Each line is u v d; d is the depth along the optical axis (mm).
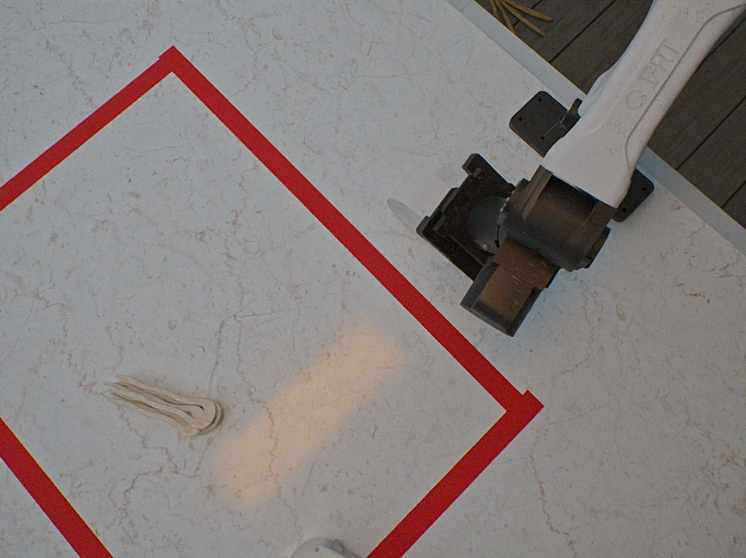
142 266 805
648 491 732
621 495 731
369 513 731
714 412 752
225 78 867
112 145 846
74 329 787
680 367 765
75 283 801
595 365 767
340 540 724
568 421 752
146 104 860
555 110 837
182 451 750
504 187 671
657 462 739
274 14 890
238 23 888
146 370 774
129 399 754
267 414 759
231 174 834
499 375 766
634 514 726
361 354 775
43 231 819
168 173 835
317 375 769
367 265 801
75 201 828
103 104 860
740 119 1734
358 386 765
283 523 729
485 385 763
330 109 854
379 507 732
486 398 760
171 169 837
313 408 760
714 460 739
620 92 443
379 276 797
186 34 885
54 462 749
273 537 726
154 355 778
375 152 838
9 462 750
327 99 858
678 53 425
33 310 794
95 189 831
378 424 754
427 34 879
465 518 728
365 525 728
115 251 811
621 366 766
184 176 834
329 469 743
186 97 861
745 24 1804
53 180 835
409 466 742
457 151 837
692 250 800
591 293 788
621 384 761
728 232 808
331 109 854
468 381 765
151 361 776
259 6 894
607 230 486
